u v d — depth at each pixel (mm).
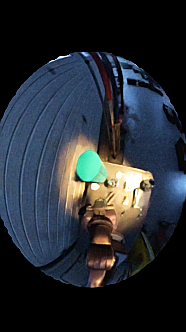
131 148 907
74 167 589
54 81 186
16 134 126
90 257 52
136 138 887
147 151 772
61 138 404
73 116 469
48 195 348
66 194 513
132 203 379
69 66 176
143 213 320
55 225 385
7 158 101
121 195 427
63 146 433
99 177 309
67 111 395
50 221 344
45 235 277
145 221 589
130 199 392
